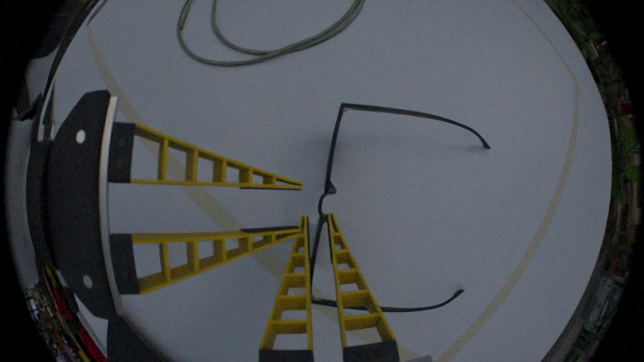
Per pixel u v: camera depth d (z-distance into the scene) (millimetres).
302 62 224
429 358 98
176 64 233
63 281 50
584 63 185
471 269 213
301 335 222
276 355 102
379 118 220
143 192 234
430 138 217
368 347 104
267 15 227
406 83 218
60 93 265
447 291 214
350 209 221
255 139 226
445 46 216
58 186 52
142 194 234
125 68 240
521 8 205
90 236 66
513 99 211
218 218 228
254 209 226
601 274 680
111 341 214
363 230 220
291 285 150
